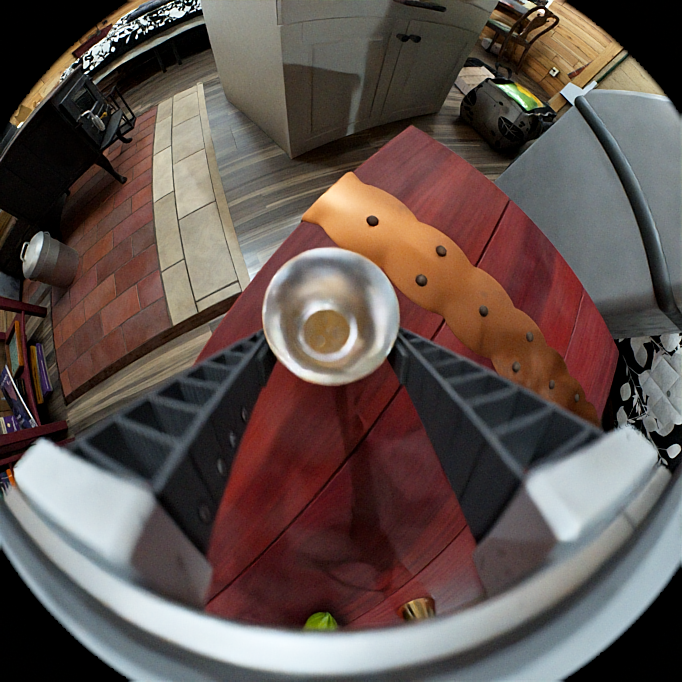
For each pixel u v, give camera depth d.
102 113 0.321
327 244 0.166
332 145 0.722
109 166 0.493
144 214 0.629
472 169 0.185
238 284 0.654
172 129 0.652
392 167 0.175
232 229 0.667
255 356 0.070
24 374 0.376
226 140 0.685
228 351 0.069
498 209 0.184
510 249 0.182
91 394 0.581
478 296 0.174
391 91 0.566
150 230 0.630
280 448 0.155
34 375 0.455
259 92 0.486
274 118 0.563
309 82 0.413
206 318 0.646
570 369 0.184
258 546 0.147
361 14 0.211
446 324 0.171
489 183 0.186
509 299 0.177
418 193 0.176
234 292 0.652
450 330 0.171
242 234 0.674
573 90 0.579
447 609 0.157
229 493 0.148
